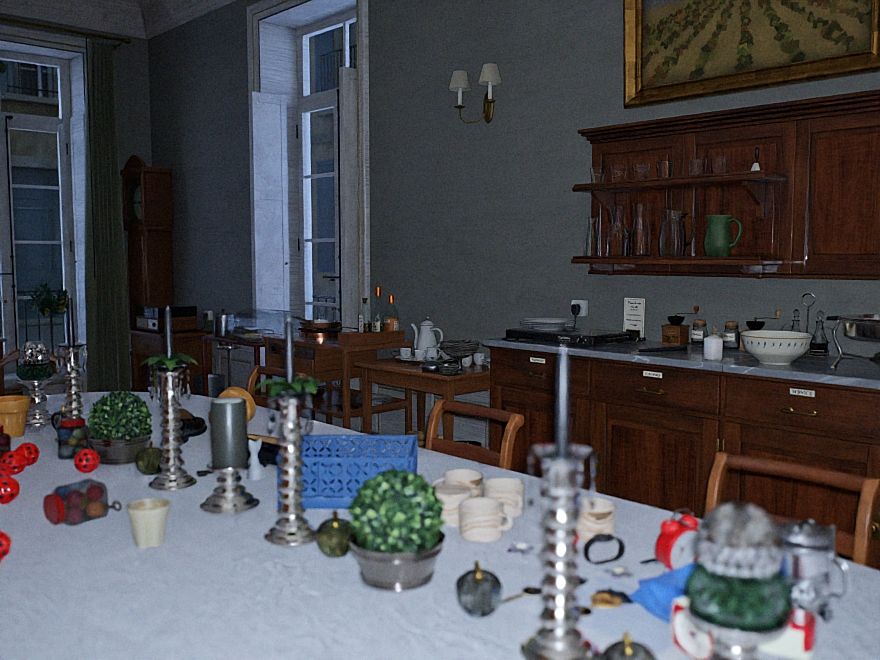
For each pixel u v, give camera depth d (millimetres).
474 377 4227
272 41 6374
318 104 6280
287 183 6474
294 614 1435
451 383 4103
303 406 5051
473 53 4678
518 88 4452
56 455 2567
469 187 4765
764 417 2965
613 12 3987
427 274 5072
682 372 3196
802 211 3369
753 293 3559
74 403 2741
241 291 6723
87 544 1781
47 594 1520
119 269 7509
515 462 3865
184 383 6935
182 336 6874
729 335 3532
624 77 3898
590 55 4099
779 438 2929
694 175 3504
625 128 3912
